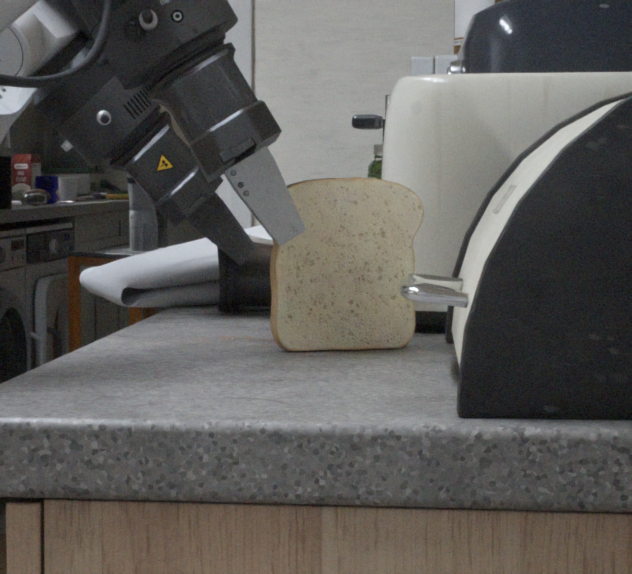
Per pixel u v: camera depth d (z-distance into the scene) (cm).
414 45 255.3
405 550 75.0
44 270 534.1
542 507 73.4
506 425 73.8
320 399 82.0
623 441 72.7
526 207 74.8
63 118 124.2
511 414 75.6
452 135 113.8
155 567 76.4
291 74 257.8
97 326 608.4
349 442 74.1
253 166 101.0
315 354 102.2
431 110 114.3
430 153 114.4
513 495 73.4
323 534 75.4
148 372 92.9
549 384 75.4
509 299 75.2
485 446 73.4
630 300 74.8
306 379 89.9
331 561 75.4
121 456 75.3
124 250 548.1
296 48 257.4
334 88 257.2
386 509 75.0
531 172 89.6
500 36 171.8
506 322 75.3
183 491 75.1
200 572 76.2
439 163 114.1
